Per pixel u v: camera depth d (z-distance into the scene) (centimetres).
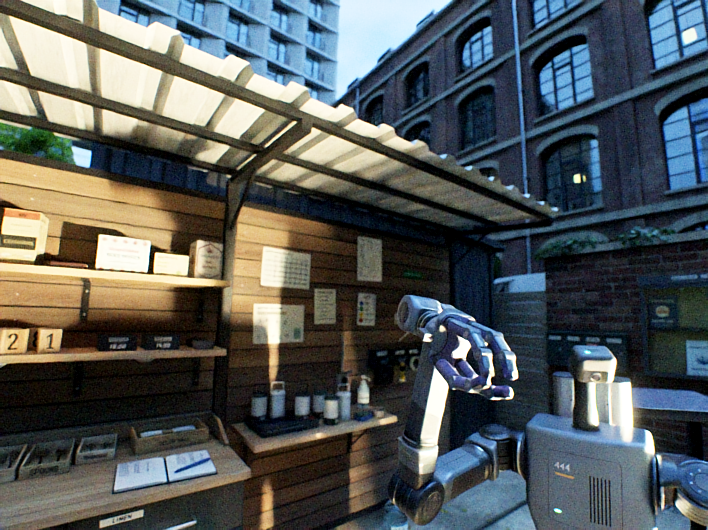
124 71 99.8
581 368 83.0
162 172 192.7
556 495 84.8
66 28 78.4
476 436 98.9
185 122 131.4
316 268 212.9
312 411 189.8
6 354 110.4
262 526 178.6
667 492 72.9
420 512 73.3
